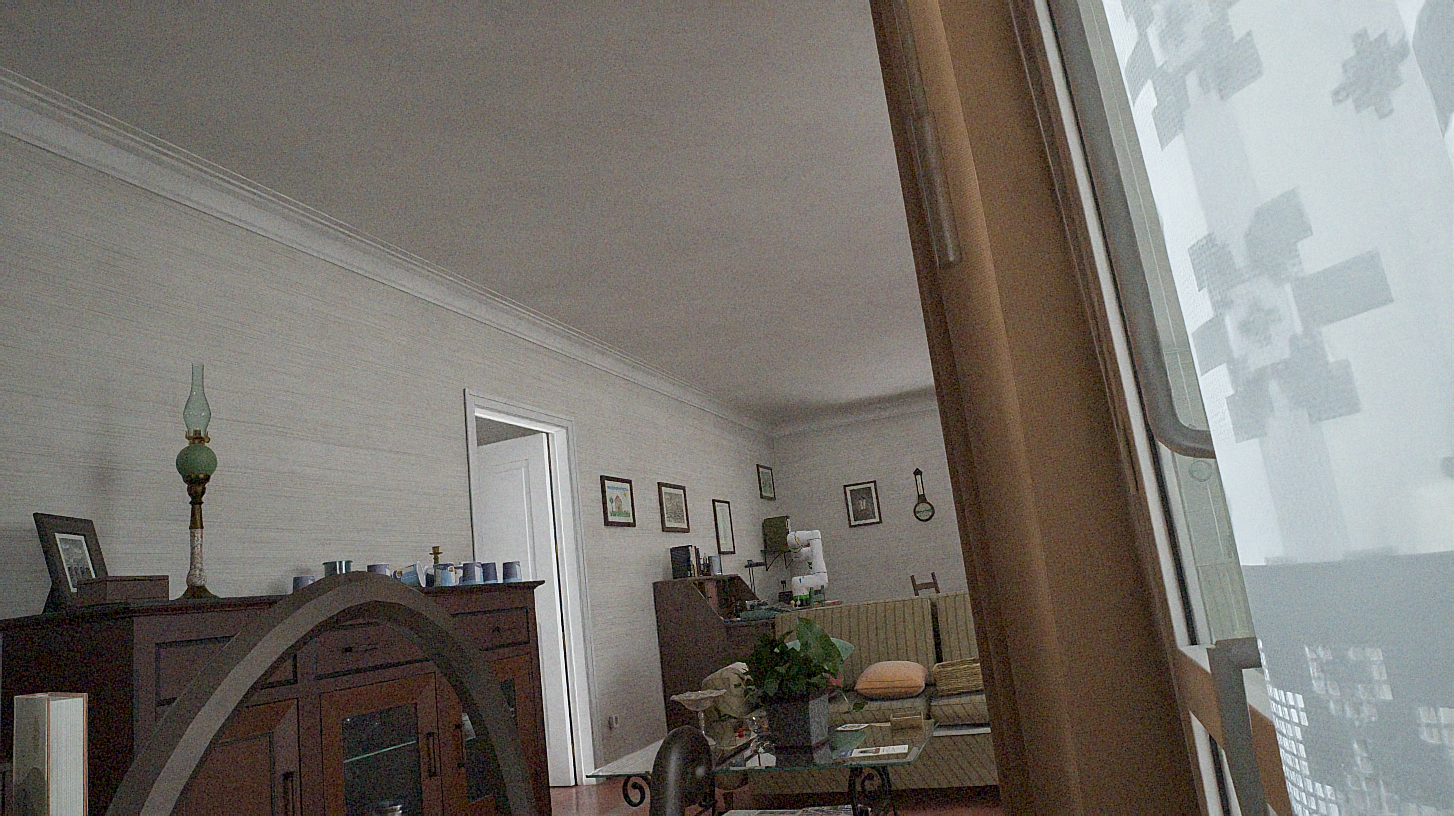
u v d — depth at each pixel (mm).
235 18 2205
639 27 2467
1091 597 493
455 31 2381
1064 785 426
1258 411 214
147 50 2273
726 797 3740
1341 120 327
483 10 2311
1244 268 214
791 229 4048
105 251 2599
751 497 8099
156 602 1968
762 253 4302
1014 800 573
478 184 3263
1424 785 176
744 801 3940
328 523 3263
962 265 502
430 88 2628
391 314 3824
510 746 269
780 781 3626
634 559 5618
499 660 3210
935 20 526
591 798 4357
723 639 5543
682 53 2614
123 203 2683
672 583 5731
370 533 3461
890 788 2936
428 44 2421
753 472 8293
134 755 1879
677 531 6292
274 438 3095
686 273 4450
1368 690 311
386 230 3544
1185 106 228
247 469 2961
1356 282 187
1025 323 533
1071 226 1246
